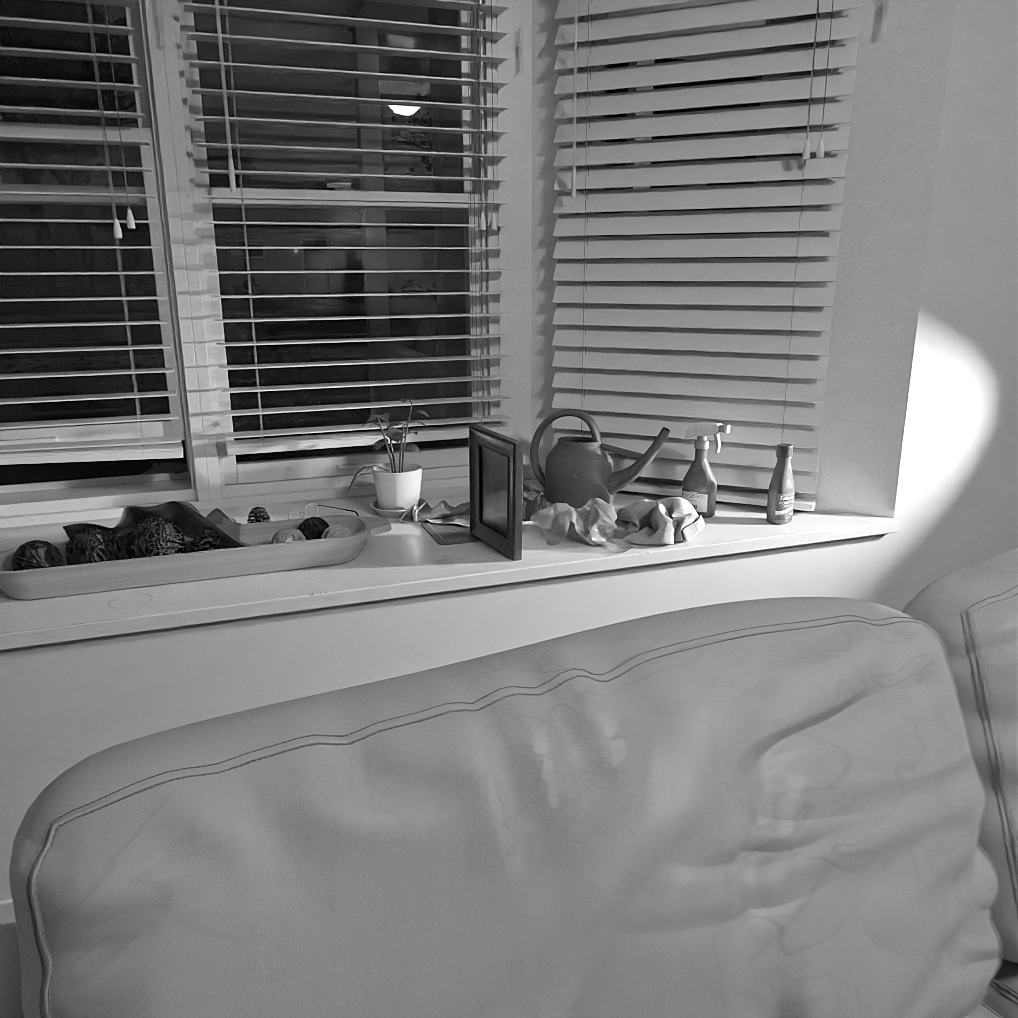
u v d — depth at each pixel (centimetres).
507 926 64.2
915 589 209.3
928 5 174.0
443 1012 61.9
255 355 203.1
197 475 209.1
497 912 64.1
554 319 219.9
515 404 232.4
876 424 197.7
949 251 187.0
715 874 69.6
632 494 223.1
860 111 183.7
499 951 63.9
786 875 72.4
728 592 190.2
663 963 66.8
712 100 191.2
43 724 147.5
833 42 182.8
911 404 194.2
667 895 67.8
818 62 180.7
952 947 83.1
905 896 78.4
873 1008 73.9
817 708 79.4
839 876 74.5
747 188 194.5
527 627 175.1
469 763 65.6
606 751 69.3
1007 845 92.5
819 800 75.9
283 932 59.3
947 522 207.3
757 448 207.8
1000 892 93.3
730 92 190.2
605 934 66.9
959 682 94.8
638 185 202.1
